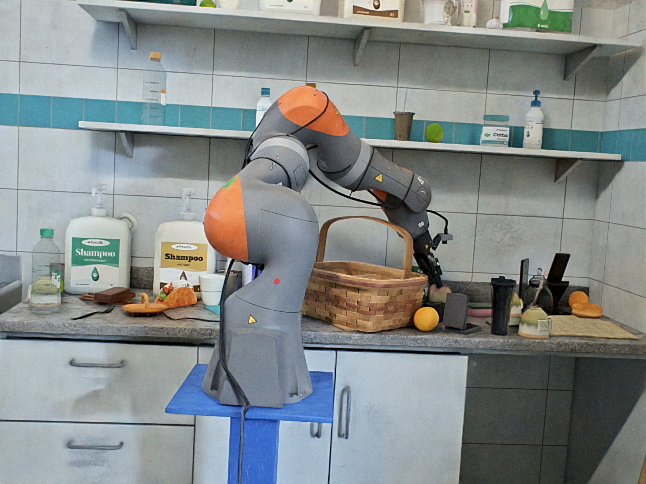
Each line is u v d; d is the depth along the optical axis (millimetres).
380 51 2457
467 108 2501
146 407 1970
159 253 2291
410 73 2473
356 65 2449
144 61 2397
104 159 2418
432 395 2033
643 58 2298
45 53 2369
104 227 2276
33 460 1959
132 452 1979
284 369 1555
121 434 1972
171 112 2421
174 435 1984
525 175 2542
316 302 2113
